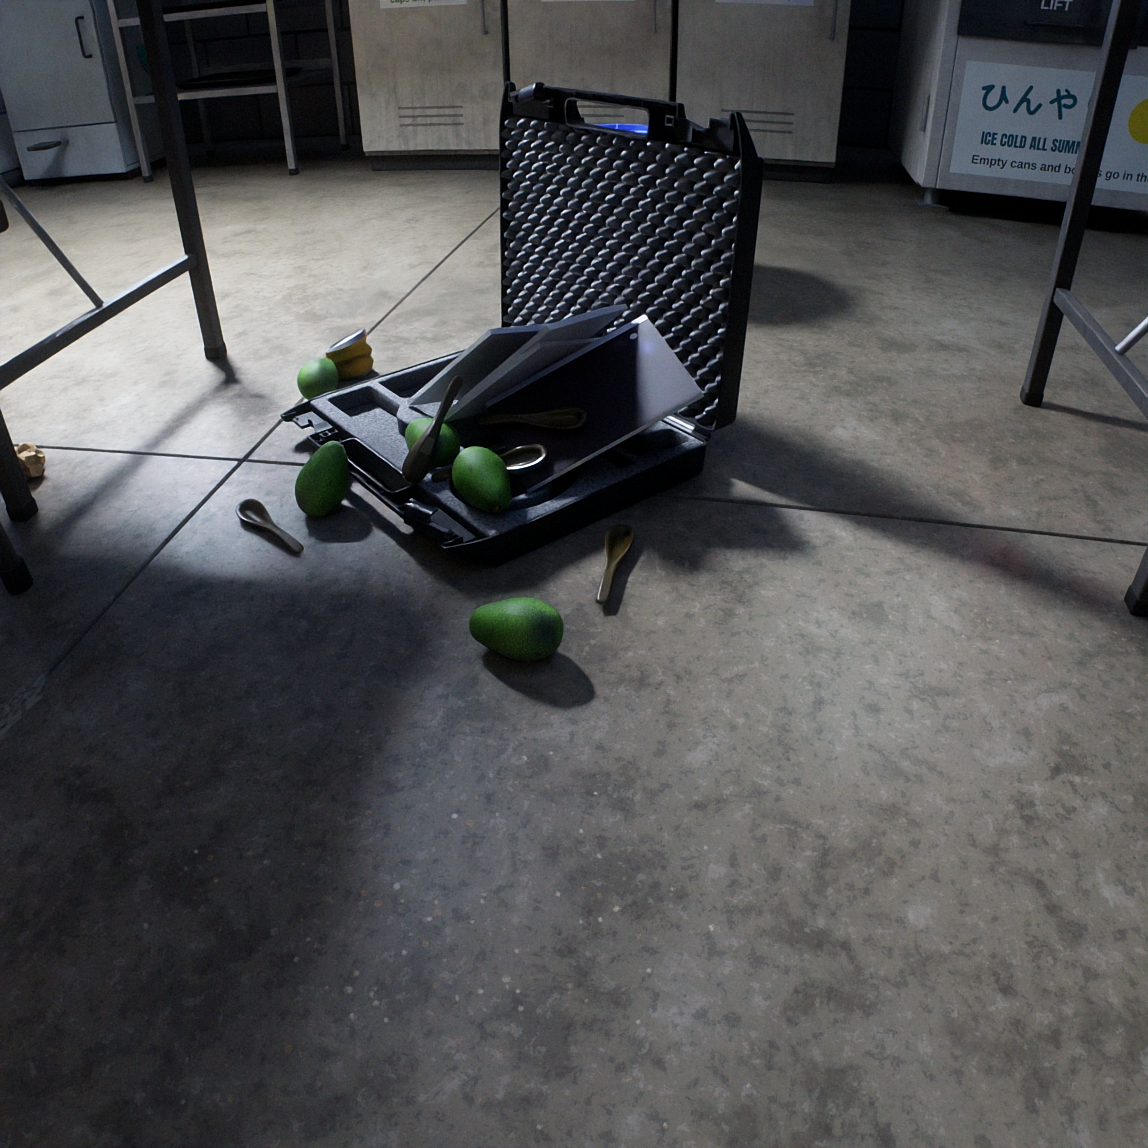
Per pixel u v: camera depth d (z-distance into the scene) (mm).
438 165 2611
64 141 2760
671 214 995
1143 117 1881
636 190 1014
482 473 913
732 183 902
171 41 3179
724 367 1004
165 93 1175
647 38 2260
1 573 888
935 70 1966
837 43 2165
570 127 1072
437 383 1092
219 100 3292
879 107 2853
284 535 959
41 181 2922
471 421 1171
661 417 950
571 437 975
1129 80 1844
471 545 892
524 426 1007
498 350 1040
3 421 969
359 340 1283
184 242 1309
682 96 2332
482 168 2592
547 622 772
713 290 976
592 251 1121
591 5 2236
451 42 2362
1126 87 1854
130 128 2797
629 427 955
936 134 2022
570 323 950
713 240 948
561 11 2260
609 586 873
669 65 2290
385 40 2390
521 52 2345
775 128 2329
